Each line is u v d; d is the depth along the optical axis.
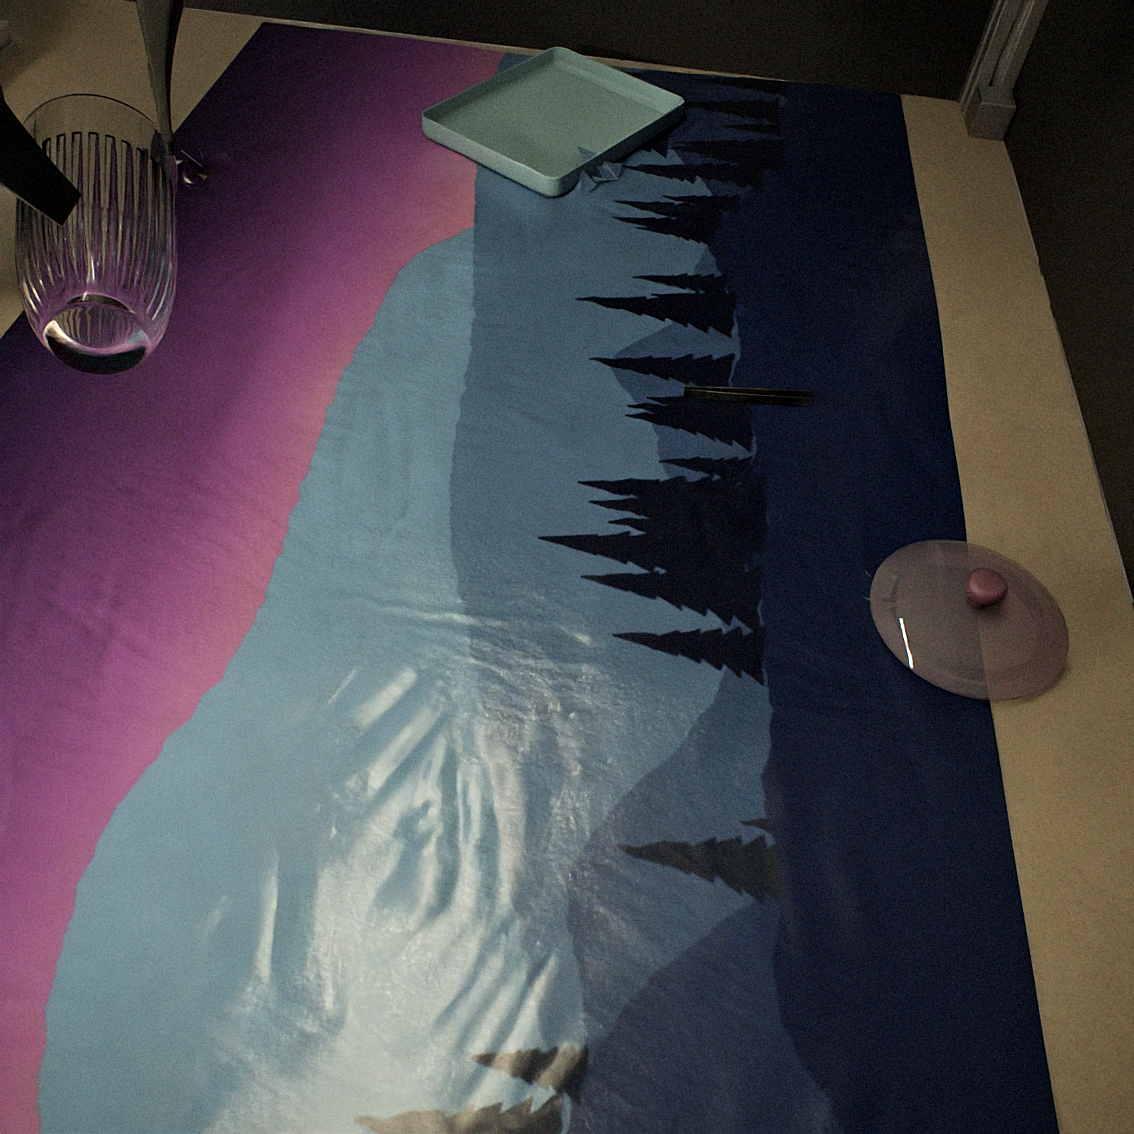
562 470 0.670
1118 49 0.763
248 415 0.688
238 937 0.465
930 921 0.487
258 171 0.887
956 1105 0.435
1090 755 0.552
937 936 0.482
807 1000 0.460
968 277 0.840
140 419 0.680
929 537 0.648
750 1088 0.436
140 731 0.530
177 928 0.466
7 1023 0.437
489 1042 0.442
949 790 0.533
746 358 0.755
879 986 0.466
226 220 0.836
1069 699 0.575
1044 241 0.854
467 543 0.625
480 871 0.491
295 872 0.486
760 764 0.537
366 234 0.834
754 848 0.506
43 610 0.576
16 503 0.627
